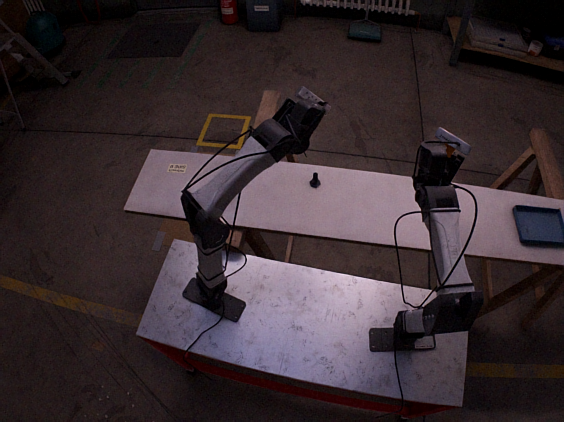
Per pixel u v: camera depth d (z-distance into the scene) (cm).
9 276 193.7
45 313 181.5
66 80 289.7
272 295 116.5
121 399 158.3
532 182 160.4
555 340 163.3
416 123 247.2
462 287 67.5
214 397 159.6
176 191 130.2
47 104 279.4
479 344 166.7
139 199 129.0
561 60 264.0
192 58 297.1
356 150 235.1
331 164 229.5
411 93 264.3
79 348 171.5
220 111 258.9
